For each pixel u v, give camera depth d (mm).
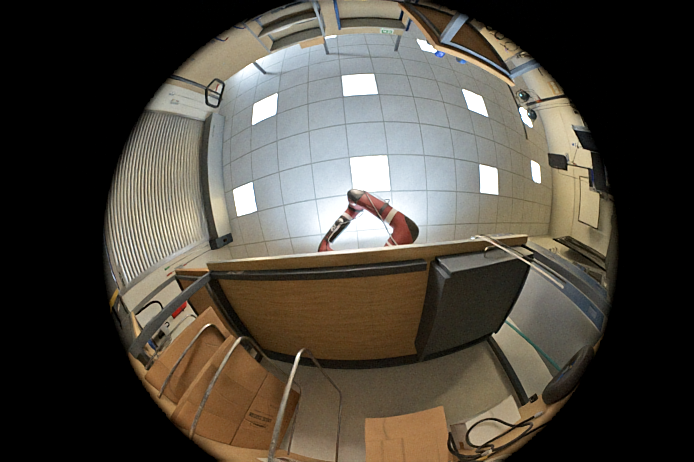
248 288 563
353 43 869
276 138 1792
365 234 2421
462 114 1526
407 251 486
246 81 1058
